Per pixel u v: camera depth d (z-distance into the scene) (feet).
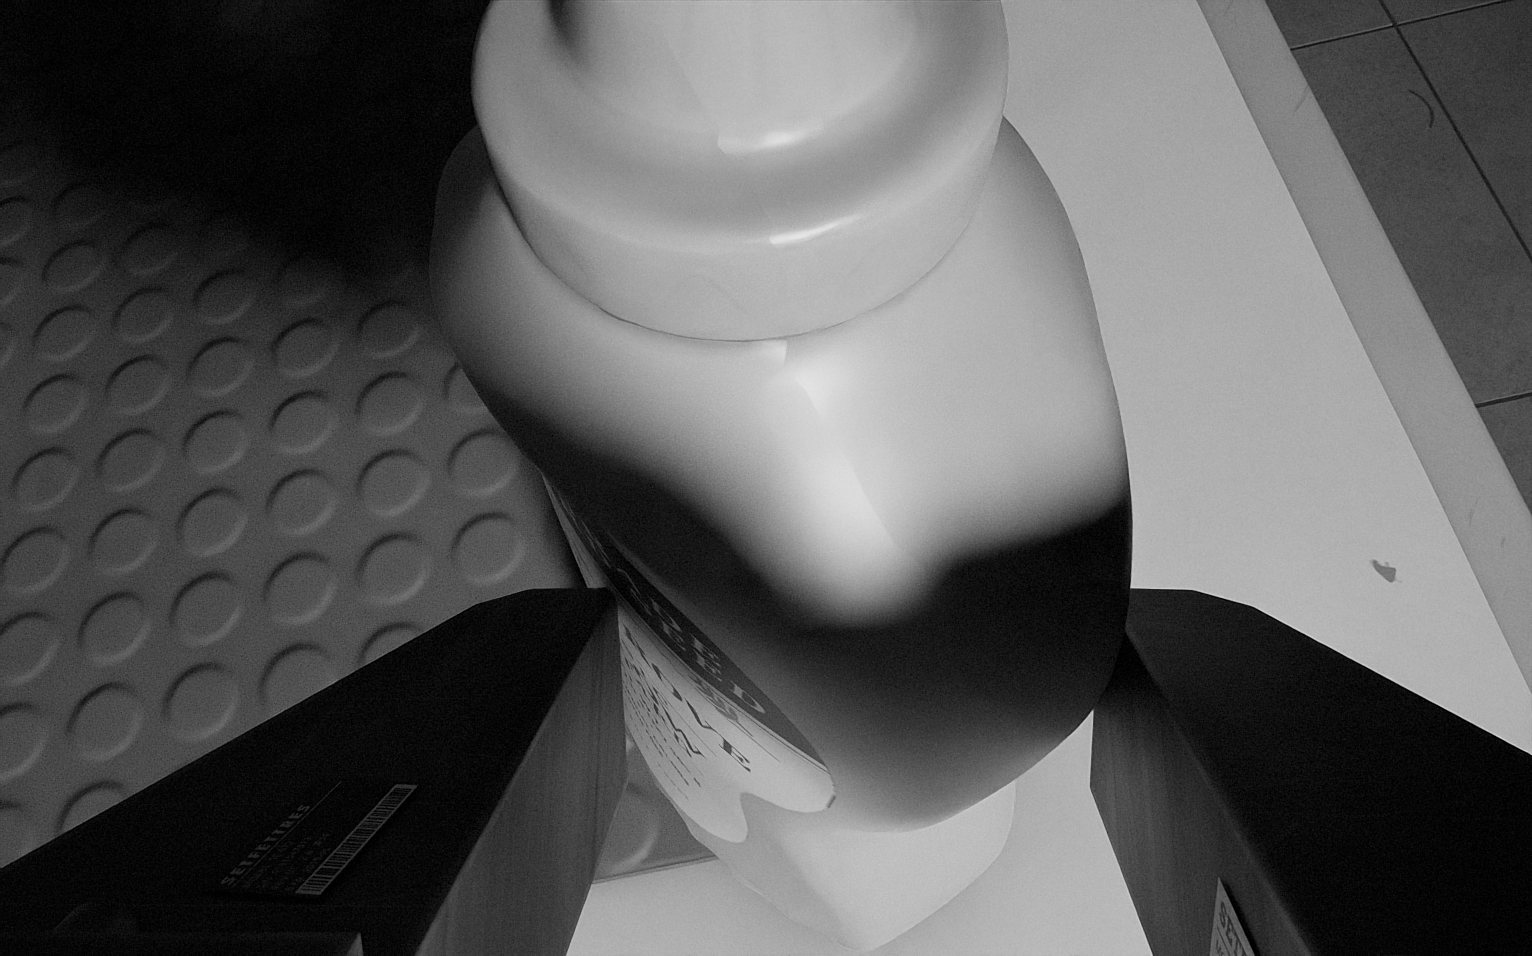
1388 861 0.263
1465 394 0.828
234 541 0.891
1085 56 0.997
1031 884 0.720
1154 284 0.892
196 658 0.852
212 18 1.161
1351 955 0.232
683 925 0.738
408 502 0.885
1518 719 0.723
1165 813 0.341
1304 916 0.244
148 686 0.847
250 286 1.001
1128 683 0.387
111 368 0.982
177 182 1.068
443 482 0.889
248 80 1.114
